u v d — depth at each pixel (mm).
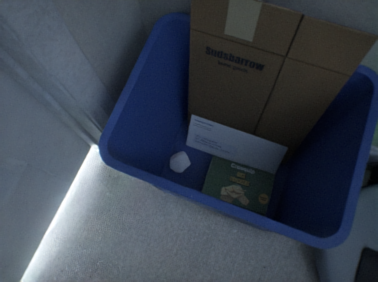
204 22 527
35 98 578
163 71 626
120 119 512
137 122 584
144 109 596
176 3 580
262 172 777
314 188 595
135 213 826
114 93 675
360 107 522
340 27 442
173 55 637
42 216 759
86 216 831
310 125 652
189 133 834
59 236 821
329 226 471
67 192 834
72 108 579
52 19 395
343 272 677
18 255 724
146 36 720
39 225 762
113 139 512
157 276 779
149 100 605
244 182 773
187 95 790
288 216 692
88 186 854
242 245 788
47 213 776
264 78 586
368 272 669
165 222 815
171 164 817
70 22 455
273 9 458
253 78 597
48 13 384
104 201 840
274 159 790
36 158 649
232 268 774
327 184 540
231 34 526
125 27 612
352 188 451
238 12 484
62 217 834
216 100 703
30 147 617
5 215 624
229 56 572
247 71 587
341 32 448
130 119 550
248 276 767
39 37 390
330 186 524
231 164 788
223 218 809
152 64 563
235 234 796
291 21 463
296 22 462
